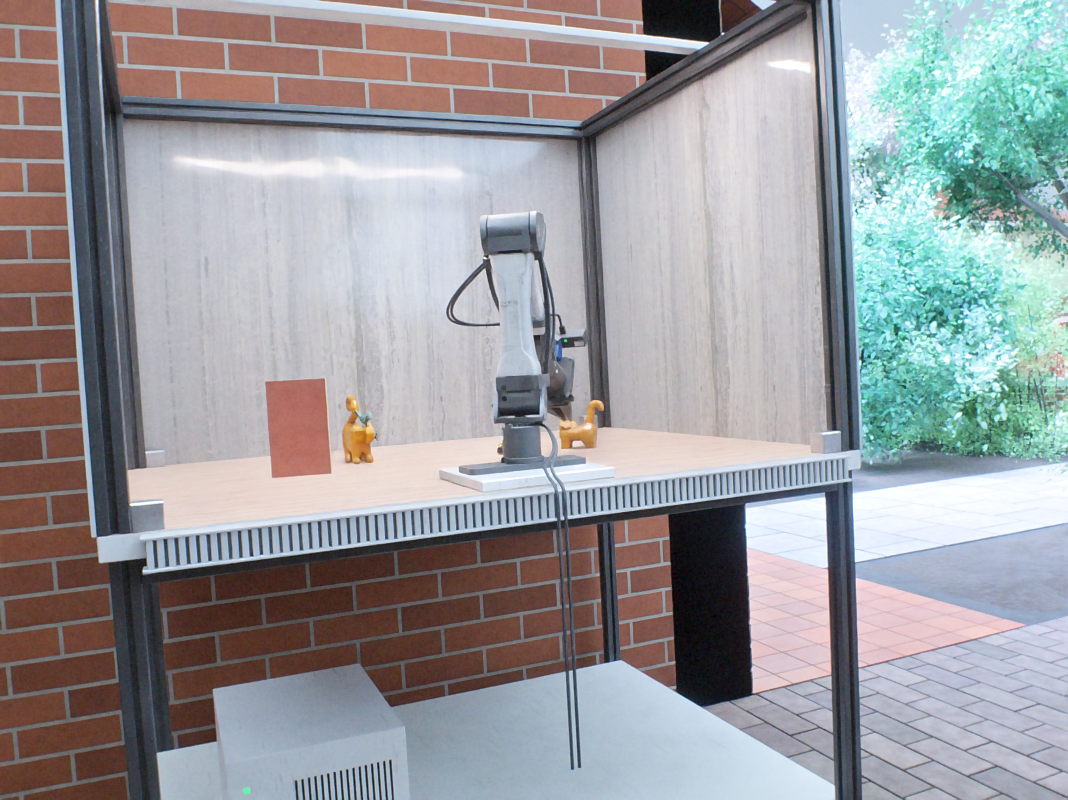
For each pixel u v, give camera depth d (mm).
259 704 1550
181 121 1992
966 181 11440
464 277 2267
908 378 6965
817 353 1624
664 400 2134
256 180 2060
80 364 1055
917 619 3337
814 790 1626
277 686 1638
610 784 1700
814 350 1631
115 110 1882
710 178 1896
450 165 2247
